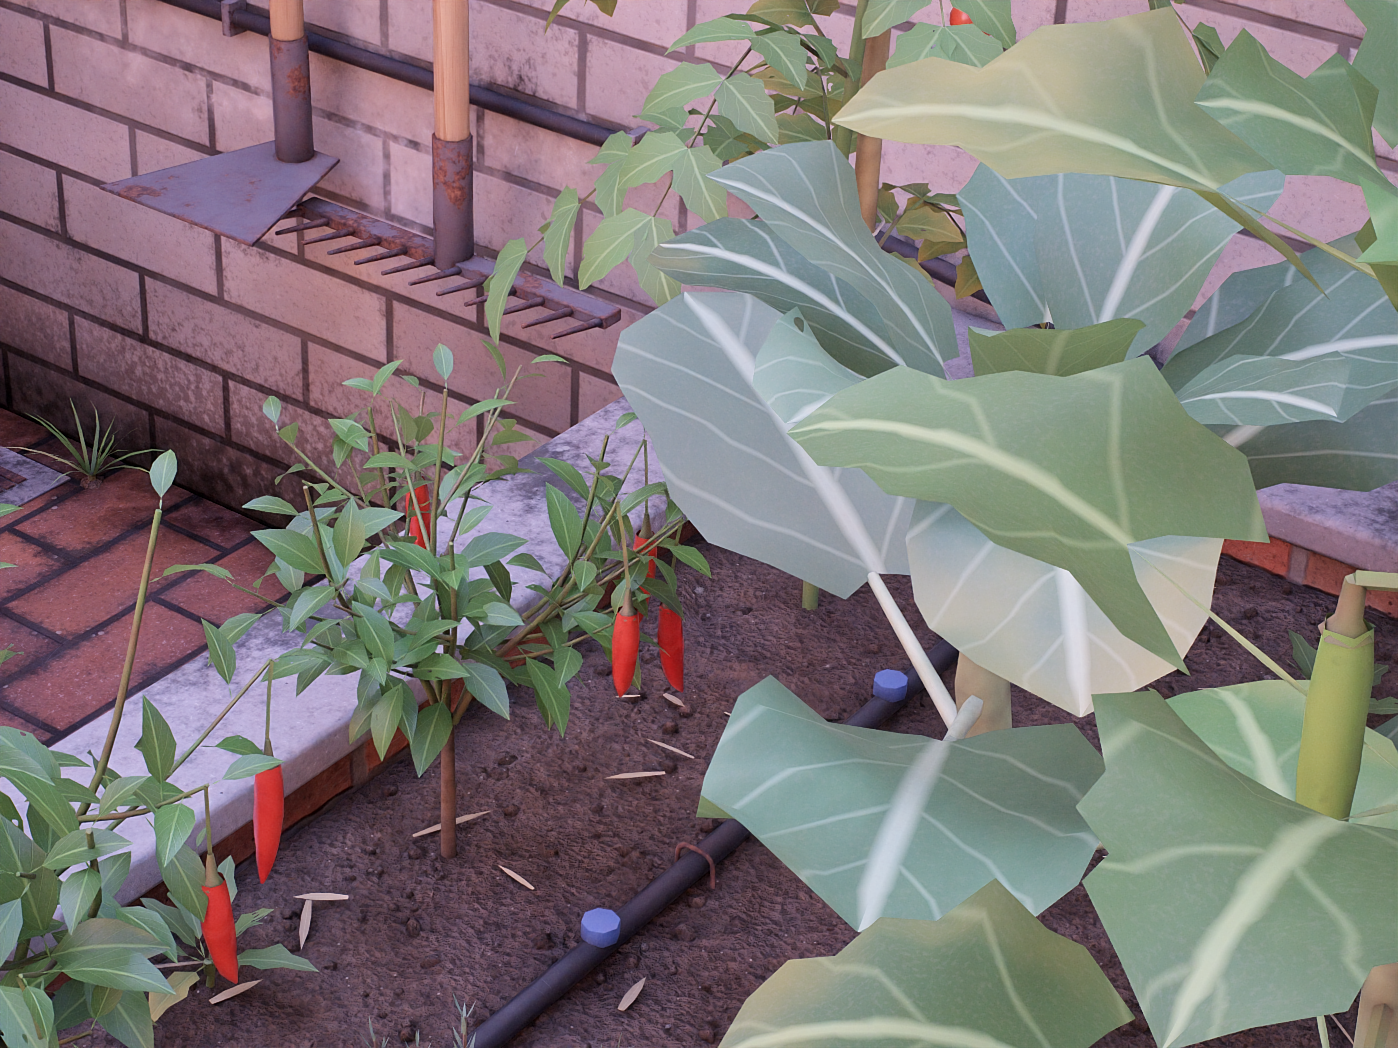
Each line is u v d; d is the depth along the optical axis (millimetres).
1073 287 1227
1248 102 602
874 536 1393
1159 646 706
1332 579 1885
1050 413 771
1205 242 1189
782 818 1056
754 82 1529
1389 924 588
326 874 1575
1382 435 1290
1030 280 1259
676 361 1444
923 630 1806
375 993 1488
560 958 1494
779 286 1259
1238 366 1158
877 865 1015
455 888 1567
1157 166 666
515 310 2247
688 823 1627
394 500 1554
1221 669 1789
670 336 1462
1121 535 752
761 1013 799
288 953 1456
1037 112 676
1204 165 683
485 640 1510
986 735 1175
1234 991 572
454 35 2216
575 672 1439
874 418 775
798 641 1791
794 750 1092
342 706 1625
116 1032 1182
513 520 1815
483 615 1436
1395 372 1191
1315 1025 1491
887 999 798
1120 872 596
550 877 1576
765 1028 795
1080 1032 821
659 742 1688
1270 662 746
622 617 1432
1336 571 1881
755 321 1482
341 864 1581
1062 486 755
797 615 1818
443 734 1484
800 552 1380
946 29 1436
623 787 1660
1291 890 597
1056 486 754
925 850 1032
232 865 1504
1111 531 751
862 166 1686
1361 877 606
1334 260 1377
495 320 1675
